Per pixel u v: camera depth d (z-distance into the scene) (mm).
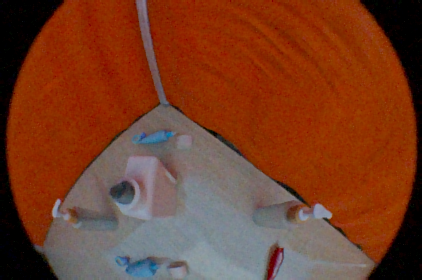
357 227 142
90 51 146
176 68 288
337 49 61
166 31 213
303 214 127
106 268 145
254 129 264
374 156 80
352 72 62
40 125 98
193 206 285
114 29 158
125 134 388
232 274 192
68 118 187
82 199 248
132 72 294
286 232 244
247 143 314
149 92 396
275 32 108
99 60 186
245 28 130
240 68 193
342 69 71
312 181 235
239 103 255
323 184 209
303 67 113
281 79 150
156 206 165
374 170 82
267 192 306
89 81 199
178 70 286
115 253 187
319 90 114
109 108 302
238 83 220
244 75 198
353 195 138
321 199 229
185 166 339
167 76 351
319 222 244
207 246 234
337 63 72
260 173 334
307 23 67
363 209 118
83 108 222
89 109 244
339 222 200
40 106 83
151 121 419
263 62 156
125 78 293
